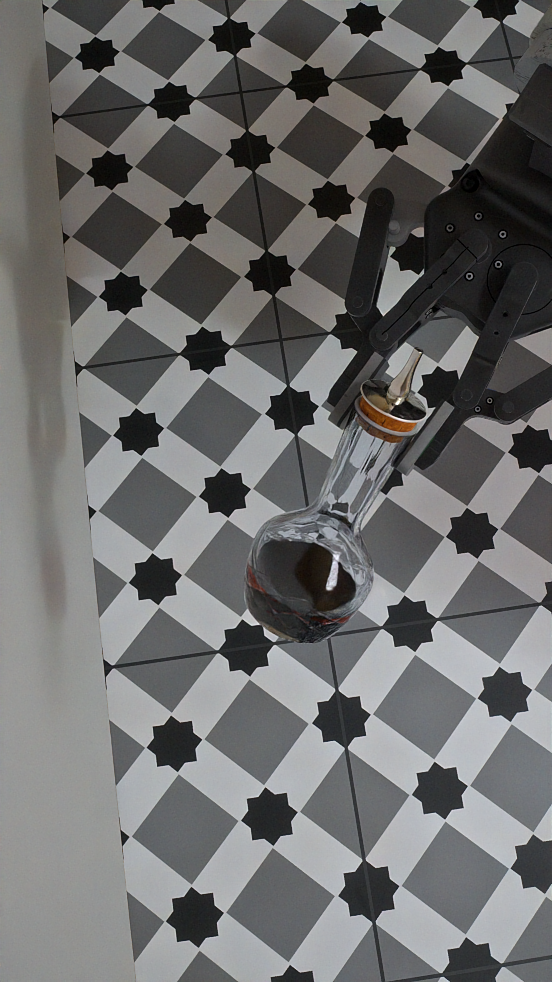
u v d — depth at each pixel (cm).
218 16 108.3
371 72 105.9
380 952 81.8
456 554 91.1
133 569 91.2
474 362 48.7
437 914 82.6
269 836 84.6
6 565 59.4
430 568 90.8
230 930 82.5
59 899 60.1
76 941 62.8
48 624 68.6
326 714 87.3
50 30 108.2
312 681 88.1
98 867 73.3
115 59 106.9
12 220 75.9
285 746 86.6
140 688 88.2
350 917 82.6
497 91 105.0
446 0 108.4
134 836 84.7
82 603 82.8
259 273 99.4
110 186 102.5
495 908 82.6
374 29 107.5
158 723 87.3
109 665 88.8
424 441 49.1
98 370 96.8
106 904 74.2
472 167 48.6
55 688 67.8
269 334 97.5
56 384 85.3
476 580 90.4
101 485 93.5
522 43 106.7
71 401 92.0
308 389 95.9
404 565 90.9
